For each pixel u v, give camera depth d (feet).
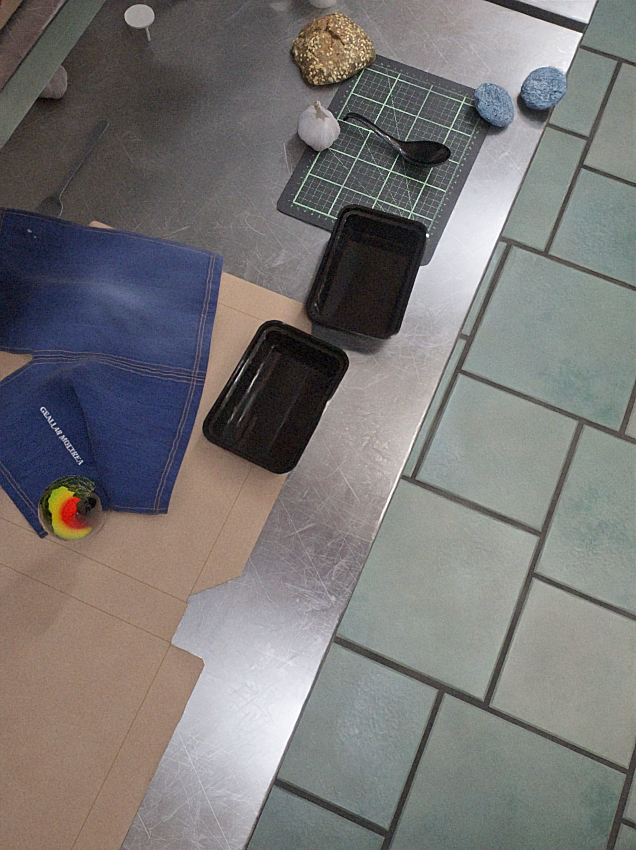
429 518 5.888
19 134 3.424
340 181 3.363
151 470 2.835
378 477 2.932
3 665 2.674
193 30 3.639
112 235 3.235
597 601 5.714
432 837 5.167
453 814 5.216
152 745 2.598
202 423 2.981
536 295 6.542
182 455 2.919
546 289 6.563
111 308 3.071
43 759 2.578
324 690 5.463
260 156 3.409
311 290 3.049
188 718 2.637
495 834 5.180
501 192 3.369
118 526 2.842
